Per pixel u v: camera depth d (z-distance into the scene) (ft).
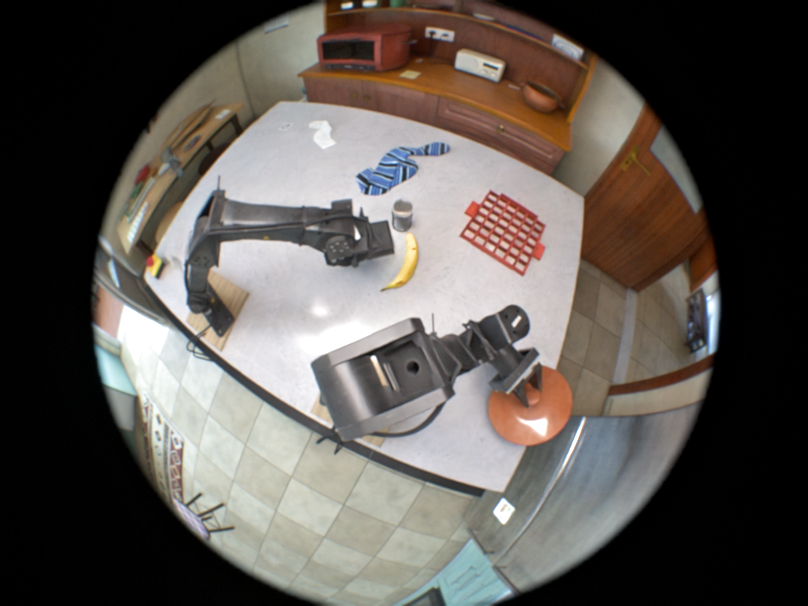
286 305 2.310
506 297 2.416
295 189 2.680
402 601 2.863
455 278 2.445
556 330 2.345
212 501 3.588
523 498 2.679
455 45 3.048
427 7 1.863
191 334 2.180
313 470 4.218
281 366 2.156
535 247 2.523
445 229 2.588
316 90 3.808
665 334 5.267
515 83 3.387
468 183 2.779
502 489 1.906
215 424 4.283
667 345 5.167
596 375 4.913
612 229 4.364
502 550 2.088
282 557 3.301
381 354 0.945
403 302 2.362
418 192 2.706
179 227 2.530
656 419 1.294
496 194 2.697
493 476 1.948
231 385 4.570
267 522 3.681
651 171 2.496
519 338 1.412
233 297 2.259
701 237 2.249
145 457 3.352
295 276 2.391
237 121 4.225
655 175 2.478
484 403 2.141
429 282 2.424
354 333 2.269
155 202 3.056
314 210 1.446
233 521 3.492
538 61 2.582
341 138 2.937
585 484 1.786
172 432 3.992
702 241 2.274
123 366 4.176
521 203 2.745
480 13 1.876
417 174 2.781
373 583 3.249
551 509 1.996
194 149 3.396
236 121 4.197
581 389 4.823
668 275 5.905
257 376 2.115
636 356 5.055
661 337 5.233
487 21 1.876
